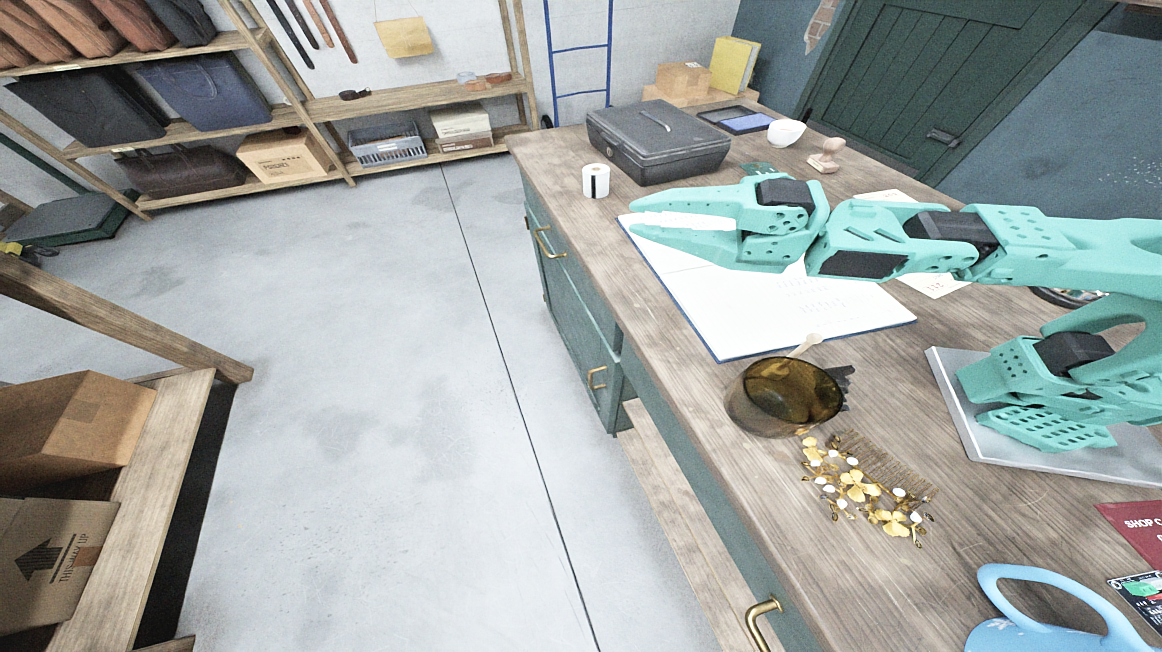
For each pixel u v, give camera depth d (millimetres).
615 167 757
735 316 470
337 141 2522
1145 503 322
